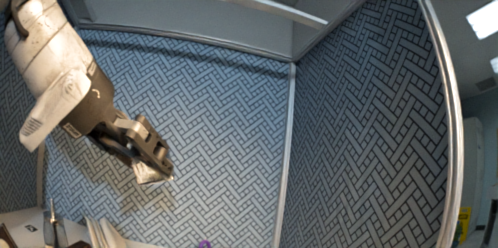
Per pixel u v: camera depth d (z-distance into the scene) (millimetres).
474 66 1888
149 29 695
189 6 1666
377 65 412
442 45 232
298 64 807
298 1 1877
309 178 606
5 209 224
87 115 163
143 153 203
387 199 330
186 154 678
